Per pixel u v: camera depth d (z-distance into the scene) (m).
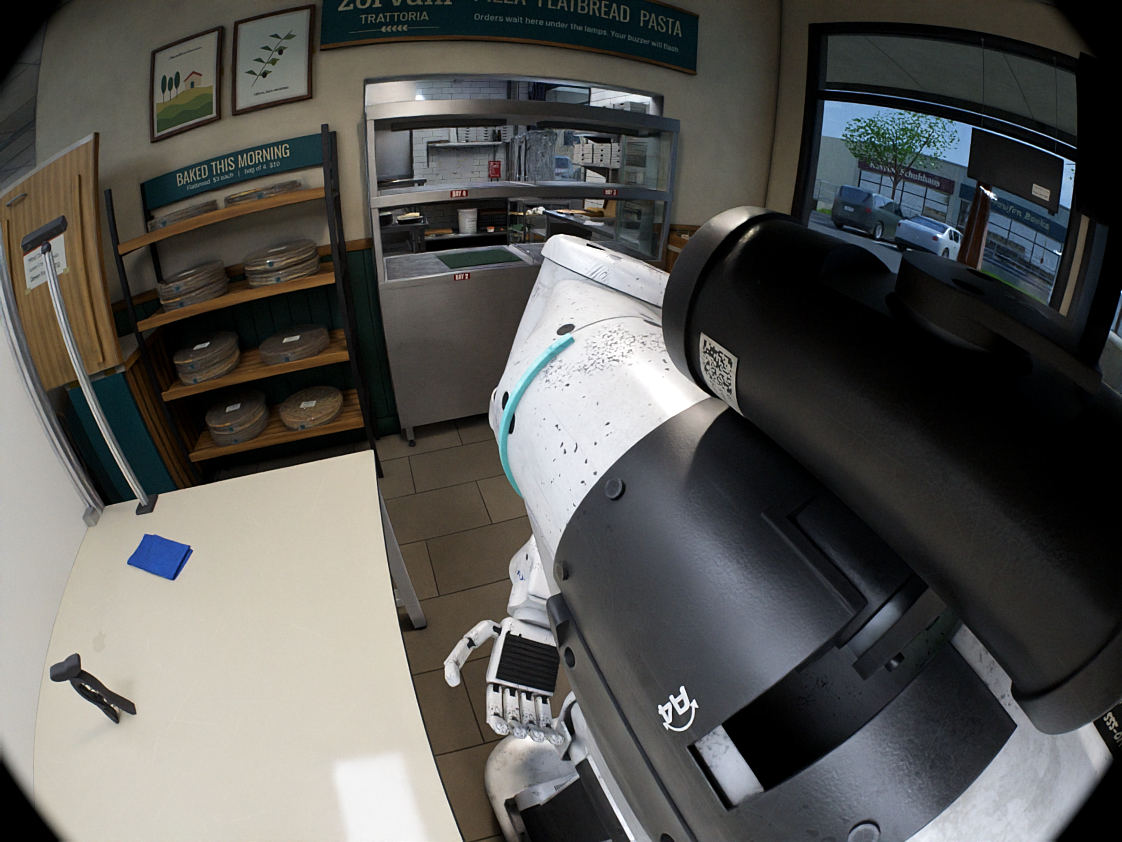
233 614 0.574
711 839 0.058
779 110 2.035
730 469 0.095
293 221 1.548
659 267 2.217
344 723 0.464
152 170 1.081
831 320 0.055
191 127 1.066
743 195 2.343
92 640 0.415
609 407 0.131
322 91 1.278
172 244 1.314
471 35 1.352
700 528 0.089
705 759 0.070
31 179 0.539
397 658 0.569
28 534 0.389
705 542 0.087
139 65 0.745
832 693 0.145
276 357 1.544
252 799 0.324
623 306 0.186
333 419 1.853
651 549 0.094
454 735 1.067
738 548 0.082
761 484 0.089
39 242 0.336
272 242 1.553
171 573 0.595
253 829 0.285
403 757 0.438
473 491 1.999
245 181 1.347
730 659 0.070
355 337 1.846
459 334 2.003
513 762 0.737
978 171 1.038
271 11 0.938
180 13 0.702
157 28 0.681
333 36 1.131
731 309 0.072
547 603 0.127
